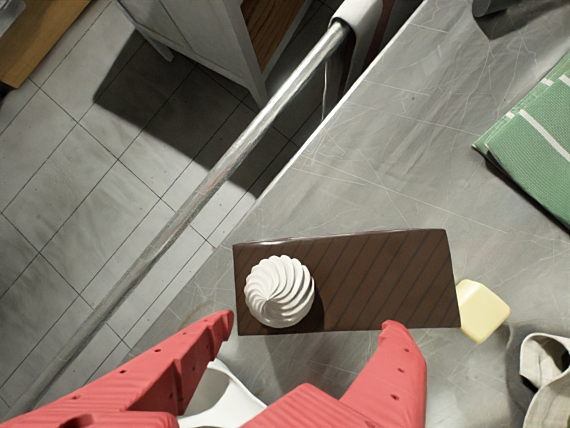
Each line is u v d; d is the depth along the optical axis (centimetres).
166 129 116.0
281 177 18.2
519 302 15.9
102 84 121.8
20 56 119.4
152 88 118.6
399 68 17.9
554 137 15.8
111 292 20.5
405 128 17.5
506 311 14.4
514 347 15.7
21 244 119.4
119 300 20.6
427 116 17.4
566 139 15.8
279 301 11.1
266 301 10.7
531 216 16.2
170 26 81.1
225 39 70.4
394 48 18.1
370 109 17.9
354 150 17.8
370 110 17.9
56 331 113.8
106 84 121.5
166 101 117.4
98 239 115.3
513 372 15.6
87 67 123.5
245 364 17.4
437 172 17.1
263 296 10.9
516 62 17.1
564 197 15.5
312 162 18.1
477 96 17.2
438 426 15.8
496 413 15.5
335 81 31.9
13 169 123.3
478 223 16.5
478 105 17.1
